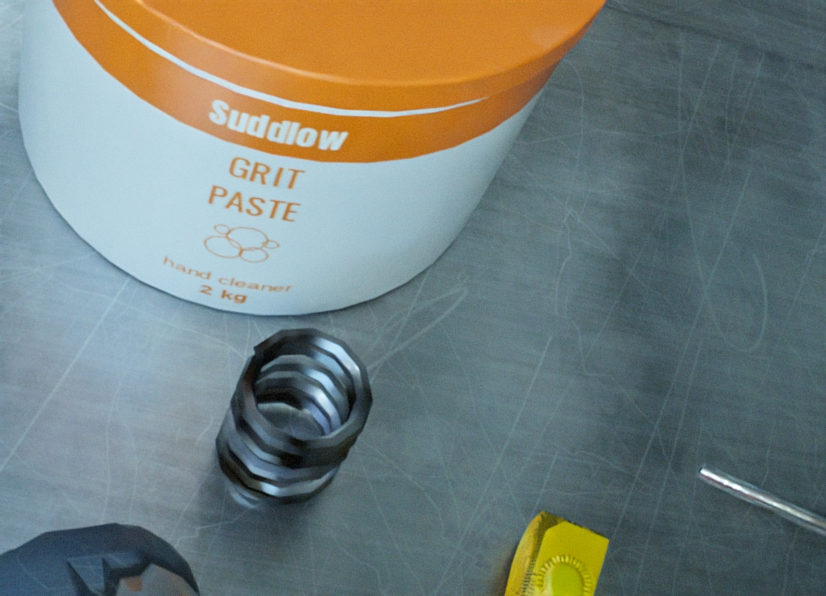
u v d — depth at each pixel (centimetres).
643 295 50.1
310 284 44.3
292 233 41.4
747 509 47.0
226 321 45.4
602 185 52.0
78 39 38.1
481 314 48.0
